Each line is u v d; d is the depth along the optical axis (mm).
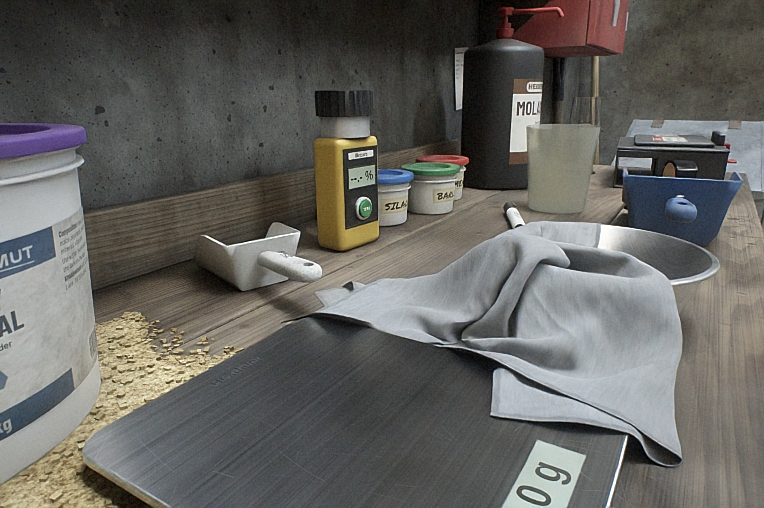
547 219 807
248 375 337
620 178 1133
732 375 364
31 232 264
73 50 505
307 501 233
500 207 894
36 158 263
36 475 274
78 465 281
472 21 1270
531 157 1040
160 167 604
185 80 615
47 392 285
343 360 354
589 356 359
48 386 285
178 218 606
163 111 596
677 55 2097
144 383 359
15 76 467
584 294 373
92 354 332
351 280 557
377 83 959
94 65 524
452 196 853
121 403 336
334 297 509
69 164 291
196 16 615
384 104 989
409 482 243
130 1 545
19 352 264
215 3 635
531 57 973
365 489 239
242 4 670
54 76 494
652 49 2137
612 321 366
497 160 1022
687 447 292
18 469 275
